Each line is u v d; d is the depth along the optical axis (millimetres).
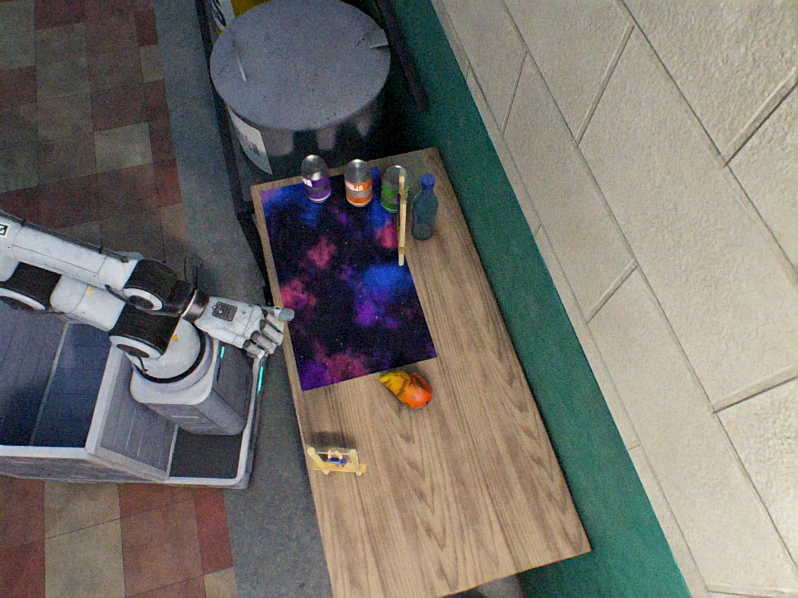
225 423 1676
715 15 506
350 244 1384
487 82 1066
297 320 1299
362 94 1545
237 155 2538
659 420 758
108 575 1832
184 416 1564
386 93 2030
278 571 1838
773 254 505
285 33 1630
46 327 1869
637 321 752
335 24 1648
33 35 2839
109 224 2383
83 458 1320
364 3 2031
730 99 511
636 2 604
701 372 645
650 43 597
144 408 1595
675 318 668
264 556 1856
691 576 775
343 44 1614
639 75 627
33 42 2819
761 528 610
